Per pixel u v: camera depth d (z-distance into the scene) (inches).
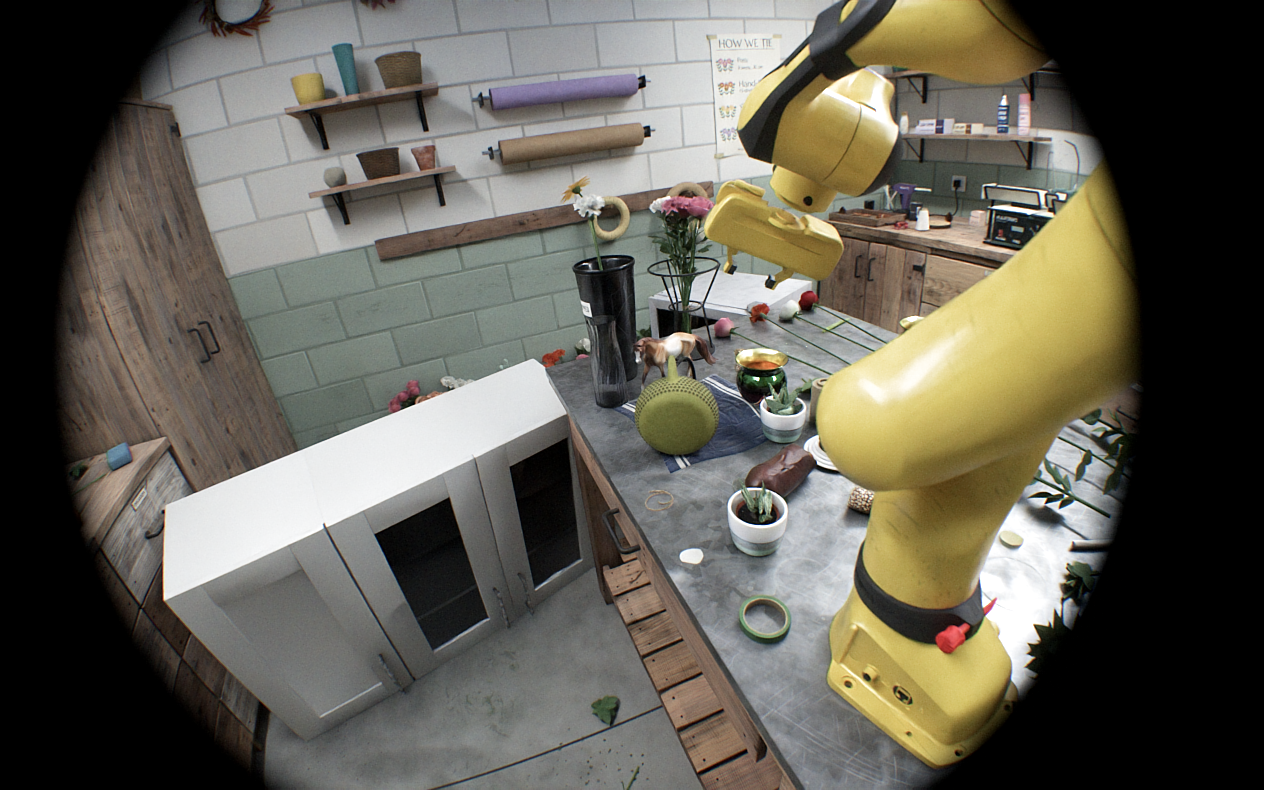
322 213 76.60
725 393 42.15
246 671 40.55
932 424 11.37
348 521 42.04
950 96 91.44
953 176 96.03
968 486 14.63
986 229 85.00
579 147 81.80
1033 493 25.71
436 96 75.99
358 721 51.18
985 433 10.83
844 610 19.77
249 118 67.86
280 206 74.00
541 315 95.76
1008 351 9.98
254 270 76.03
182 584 34.99
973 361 10.70
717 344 52.14
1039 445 12.93
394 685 53.99
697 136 92.88
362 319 84.84
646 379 46.74
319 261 79.09
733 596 23.55
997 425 10.59
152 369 49.38
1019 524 23.94
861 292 102.55
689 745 38.84
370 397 90.35
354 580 45.66
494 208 85.62
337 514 42.21
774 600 22.41
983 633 15.54
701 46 86.60
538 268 92.11
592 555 68.73
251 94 66.72
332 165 74.54
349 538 42.75
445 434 51.89
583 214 36.97
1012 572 21.34
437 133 78.12
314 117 71.12
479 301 90.69
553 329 97.68
